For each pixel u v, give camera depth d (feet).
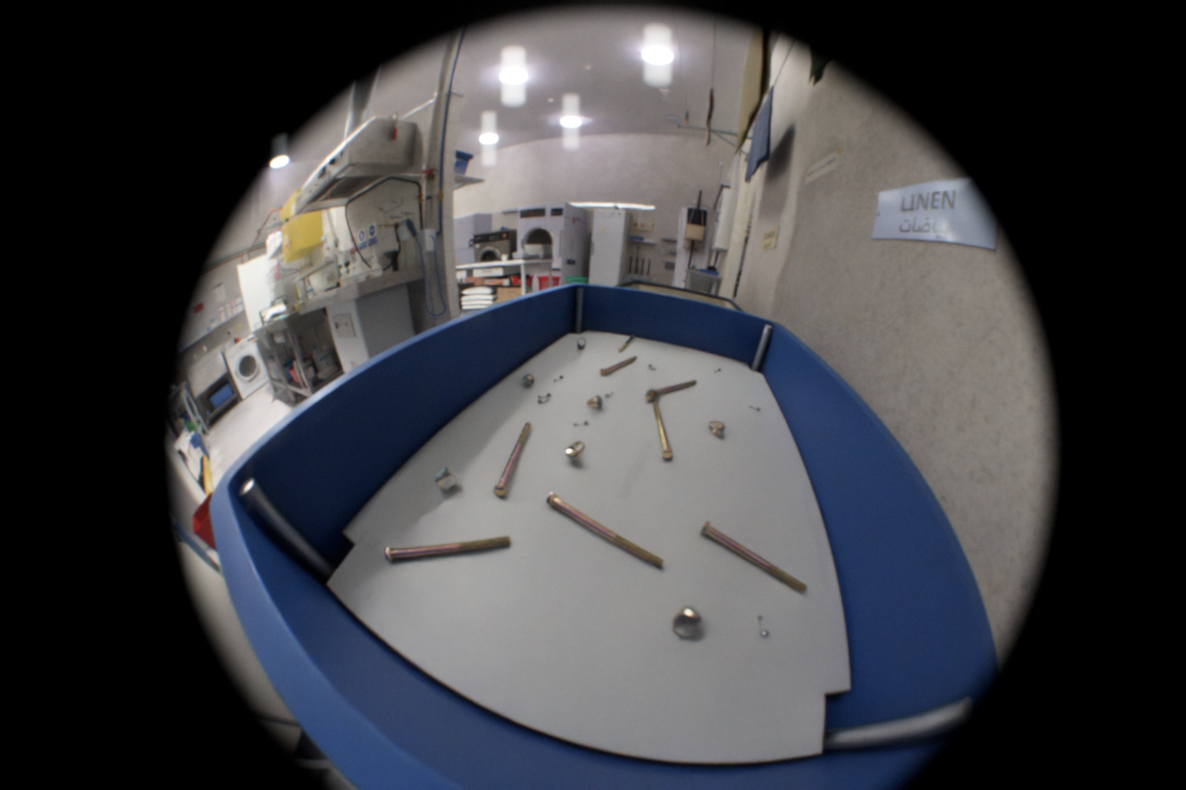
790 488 1.115
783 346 1.835
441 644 0.529
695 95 5.095
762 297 3.004
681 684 0.526
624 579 0.761
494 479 1.012
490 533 0.829
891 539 0.562
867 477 0.762
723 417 1.530
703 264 9.693
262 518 0.341
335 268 3.728
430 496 0.904
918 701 0.192
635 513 0.958
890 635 0.412
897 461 0.612
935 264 0.423
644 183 12.427
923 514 0.452
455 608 0.618
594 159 11.782
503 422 1.300
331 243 3.429
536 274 14.442
